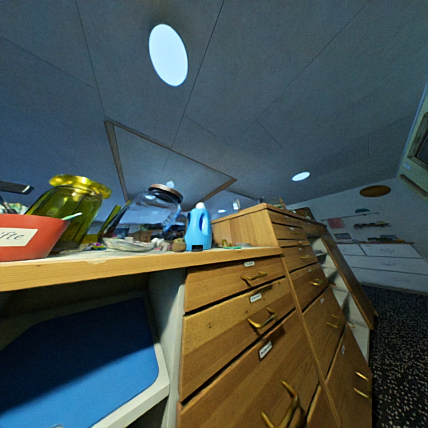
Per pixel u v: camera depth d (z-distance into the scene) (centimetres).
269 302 35.1
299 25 57.8
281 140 122.5
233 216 84.3
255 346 26.7
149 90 81.3
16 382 18.5
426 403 47.0
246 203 314.5
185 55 66.0
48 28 57.6
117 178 187.7
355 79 77.4
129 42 61.9
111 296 49.8
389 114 99.1
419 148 117.4
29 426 13.9
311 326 41.6
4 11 53.3
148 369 20.1
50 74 73.0
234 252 34.1
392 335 81.1
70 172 170.5
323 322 47.2
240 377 22.3
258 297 33.2
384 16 55.8
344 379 39.2
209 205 326.4
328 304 56.7
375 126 109.2
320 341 40.8
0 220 16.2
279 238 57.8
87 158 143.6
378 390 51.3
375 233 199.6
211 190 258.0
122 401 16.1
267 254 43.4
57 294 43.8
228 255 32.3
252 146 129.7
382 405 46.6
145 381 18.4
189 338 20.5
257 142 124.7
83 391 17.2
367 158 151.3
